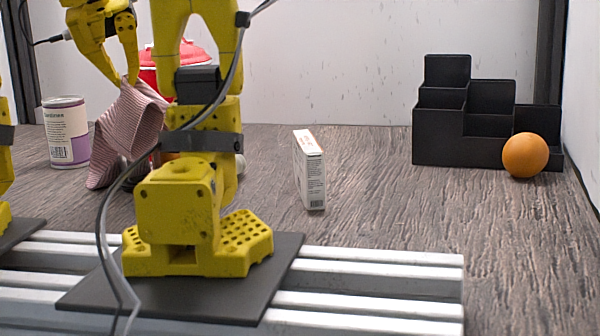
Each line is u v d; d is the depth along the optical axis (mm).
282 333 419
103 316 447
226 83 485
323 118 1062
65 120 866
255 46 1054
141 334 453
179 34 503
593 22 729
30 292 468
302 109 1060
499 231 636
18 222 580
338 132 1011
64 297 446
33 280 485
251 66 1065
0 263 549
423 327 404
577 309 495
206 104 510
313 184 697
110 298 442
